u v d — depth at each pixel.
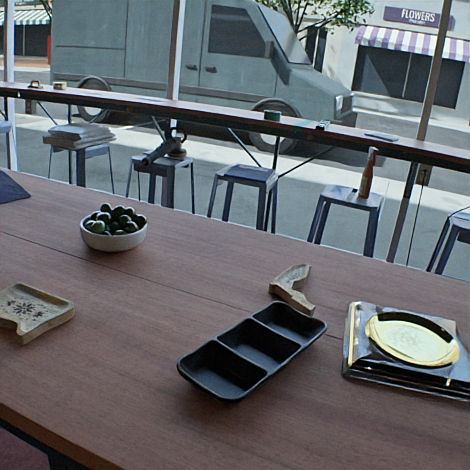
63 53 7.720
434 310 0.685
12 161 3.912
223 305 0.643
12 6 3.389
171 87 3.035
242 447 0.407
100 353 0.513
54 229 0.827
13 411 0.412
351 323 0.611
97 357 0.506
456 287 0.769
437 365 0.515
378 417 0.458
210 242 0.846
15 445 1.528
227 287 0.693
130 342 0.540
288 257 0.818
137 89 7.386
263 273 0.749
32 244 0.758
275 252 0.833
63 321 0.556
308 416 0.453
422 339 0.580
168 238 0.843
